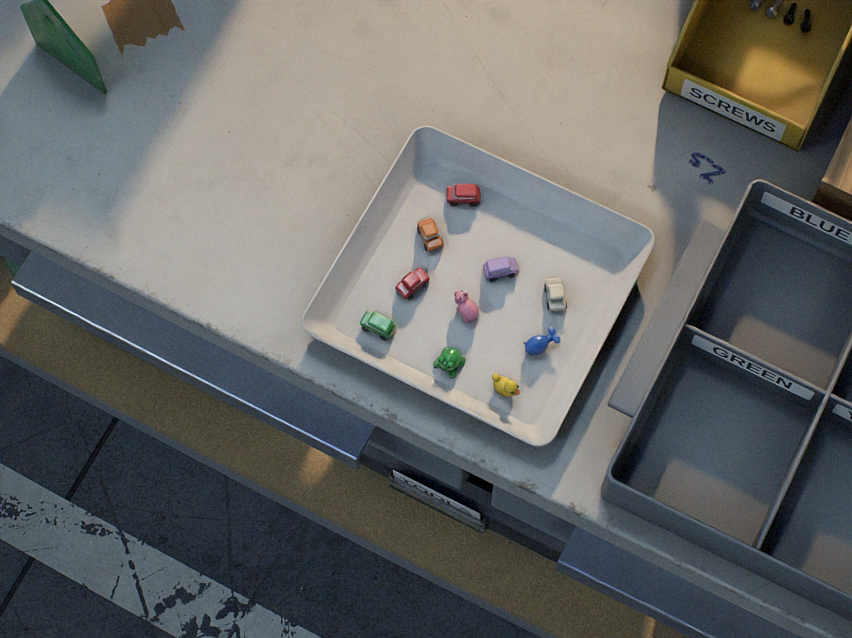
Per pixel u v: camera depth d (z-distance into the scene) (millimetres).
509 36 1114
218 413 1573
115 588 1733
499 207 1062
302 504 1547
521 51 1109
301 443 1563
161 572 1740
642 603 1101
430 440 1011
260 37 1113
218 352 1165
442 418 1015
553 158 1080
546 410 1012
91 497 1770
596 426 1013
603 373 1026
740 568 981
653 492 994
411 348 1027
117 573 1739
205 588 1734
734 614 1097
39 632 1715
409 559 1527
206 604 1727
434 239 1046
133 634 1715
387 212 1057
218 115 1091
